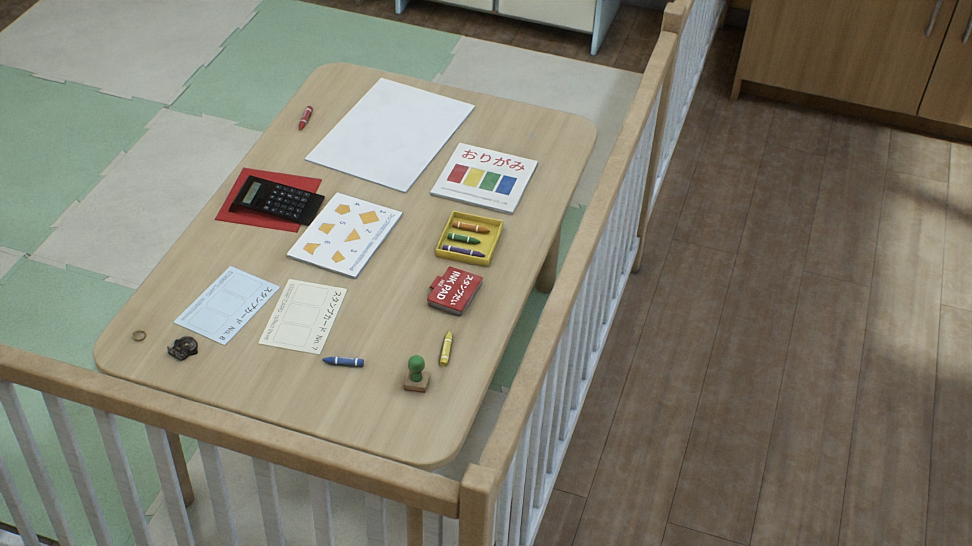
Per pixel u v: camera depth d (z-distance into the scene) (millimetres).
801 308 2458
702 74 3099
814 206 2708
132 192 2654
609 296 2194
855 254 2590
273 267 1883
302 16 3234
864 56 2787
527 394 1450
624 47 3184
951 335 2414
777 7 2777
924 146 2895
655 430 2202
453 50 3133
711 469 2139
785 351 2364
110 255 2497
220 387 1693
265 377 1710
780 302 2469
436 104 2224
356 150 2110
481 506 1313
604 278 2059
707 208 2690
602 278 1979
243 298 1827
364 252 1907
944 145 2901
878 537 2042
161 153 2762
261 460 1428
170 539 1984
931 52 2724
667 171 2787
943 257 2592
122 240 2534
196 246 1913
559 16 3106
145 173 2705
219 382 1700
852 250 2599
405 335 1782
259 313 1806
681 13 2062
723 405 2253
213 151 2775
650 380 2294
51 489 1686
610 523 2045
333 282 1862
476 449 2147
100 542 1739
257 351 1747
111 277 2448
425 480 1349
